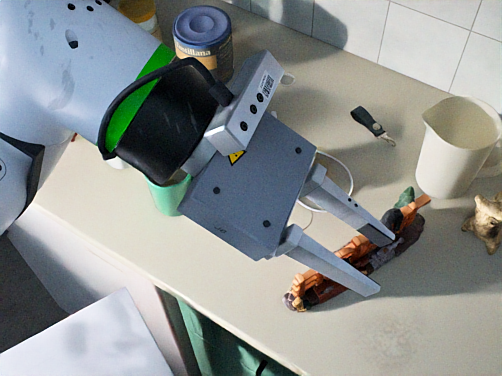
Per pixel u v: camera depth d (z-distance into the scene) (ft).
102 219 3.336
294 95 3.770
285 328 2.947
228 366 3.907
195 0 4.303
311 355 2.869
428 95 3.720
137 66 1.513
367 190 3.362
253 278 3.101
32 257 4.882
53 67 1.476
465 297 2.993
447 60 3.546
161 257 3.191
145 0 3.743
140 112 1.526
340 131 3.598
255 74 1.494
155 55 1.551
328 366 2.837
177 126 1.544
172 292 3.118
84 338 2.927
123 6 3.721
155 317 3.924
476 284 3.027
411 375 2.796
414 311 2.965
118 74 1.497
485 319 2.926
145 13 3.673
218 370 4.166
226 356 3.741
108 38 1.500
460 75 3.572
